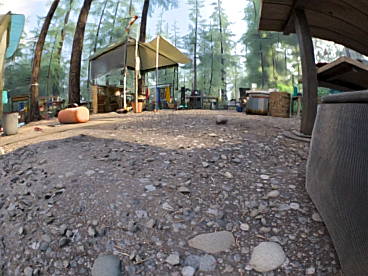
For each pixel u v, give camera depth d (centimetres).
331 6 19.2
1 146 26.6
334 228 5.4
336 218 5.6
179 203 14.7
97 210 11.9
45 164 20.8
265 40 1419.1
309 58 39.4
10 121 51.1
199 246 9.0
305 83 44.6
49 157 24.4
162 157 29.4
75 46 321.5
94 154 29.9
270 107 253.7
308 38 36.6
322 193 8.9
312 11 31.6
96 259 6.4
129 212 12.6
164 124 88.9
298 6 31.5
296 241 7.3
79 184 16.0
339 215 5.3
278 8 42.3
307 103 44.8
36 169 17.7
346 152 6.2
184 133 57.7
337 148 7.6
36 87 271.9
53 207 10.3
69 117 103.2
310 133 46.4
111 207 12.7
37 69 256.5
